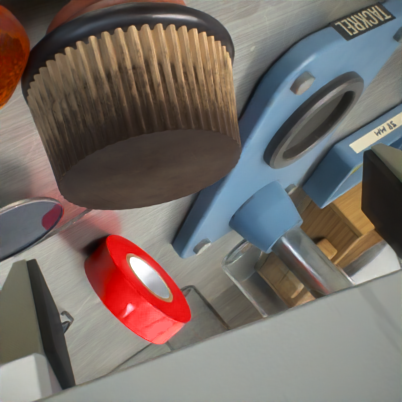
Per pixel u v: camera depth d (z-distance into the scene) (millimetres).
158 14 177
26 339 117
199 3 262
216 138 183
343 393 85
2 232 273
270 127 402
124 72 174
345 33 374
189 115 174
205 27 186
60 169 182
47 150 190
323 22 368
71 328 505
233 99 194
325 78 400
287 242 504
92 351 615
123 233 415
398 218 141
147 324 369
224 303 853
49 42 178
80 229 362
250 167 440
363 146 634
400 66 569
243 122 392
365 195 154
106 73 175
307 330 93
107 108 172
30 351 115
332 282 493
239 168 425
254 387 88
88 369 666
